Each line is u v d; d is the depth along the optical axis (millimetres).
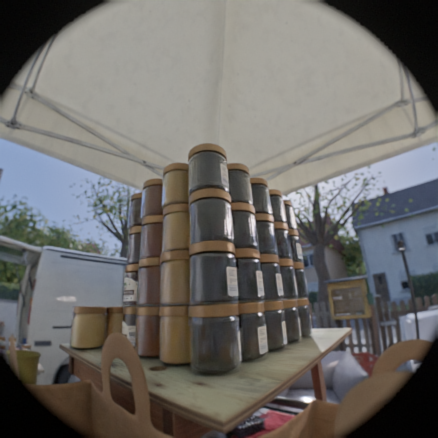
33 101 978
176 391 235
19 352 416
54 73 949
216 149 413
